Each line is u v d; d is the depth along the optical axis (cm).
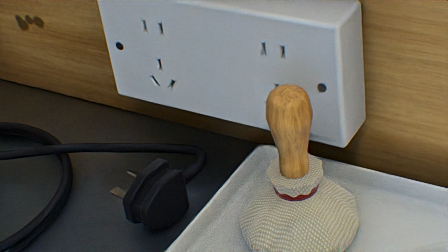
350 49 51.1
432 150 54.7
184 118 64.9
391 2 50.2
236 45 53.6
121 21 57.5
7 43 70.9
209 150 62.6
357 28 51.4
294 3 51.7
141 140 64.6
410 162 56.2
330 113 52.7
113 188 57.2
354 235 51.4
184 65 56.8
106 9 57.6
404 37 51.1
